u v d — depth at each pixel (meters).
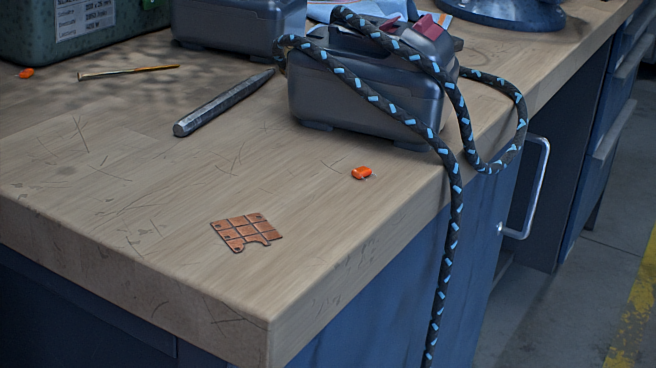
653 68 4.058
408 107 0.501
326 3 0.850
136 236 0.392
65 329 0.567
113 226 0.398
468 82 0.664
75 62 0.617
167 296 0.374
